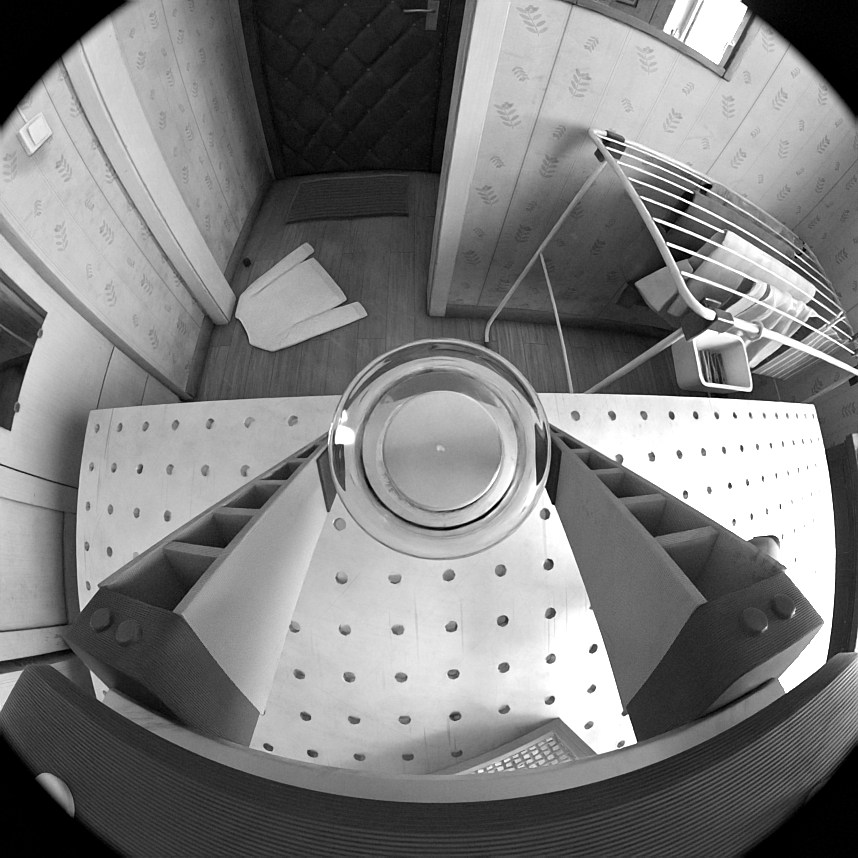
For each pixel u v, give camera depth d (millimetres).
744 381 511
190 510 316
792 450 409
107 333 697
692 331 441
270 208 1533
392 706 279
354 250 1463
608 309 1319
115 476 313
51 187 304
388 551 326
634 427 385
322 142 1418
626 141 544
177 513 313
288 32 724
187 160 797
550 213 871
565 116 552
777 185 509
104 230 555
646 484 65
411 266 1455
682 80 355
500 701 287
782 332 525
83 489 301
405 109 1275
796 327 491
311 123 1279
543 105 533
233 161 1124
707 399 411
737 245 471
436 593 318
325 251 1452
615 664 50
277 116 1191
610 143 541
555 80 461
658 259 686
